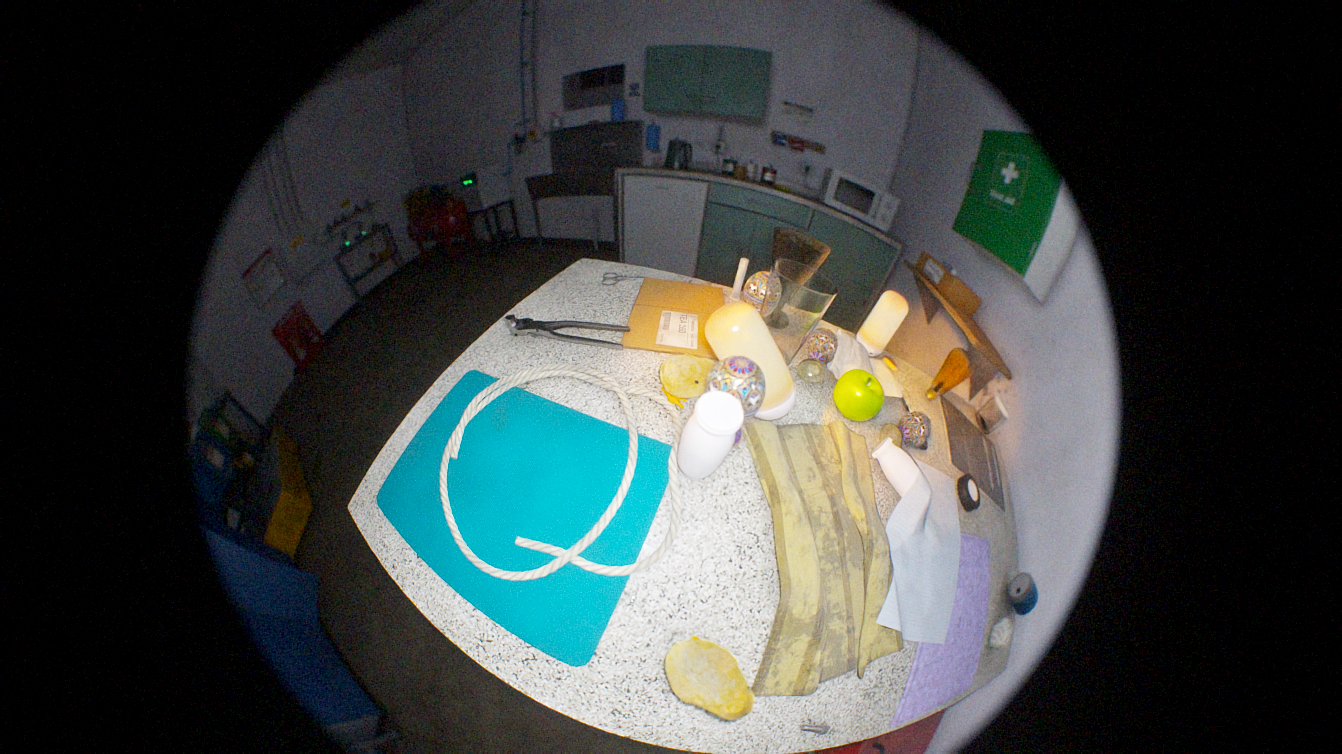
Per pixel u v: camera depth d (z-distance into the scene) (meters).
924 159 0.459
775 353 0.240
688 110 0.947
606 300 0.445
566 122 1.324
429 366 1.330
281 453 0.502
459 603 0.157
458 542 0.185
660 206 1.364
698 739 0.092
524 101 1.123
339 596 0.397
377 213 1.645
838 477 0.256
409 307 1.830
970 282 0.418
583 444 0.270
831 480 0.254
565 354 0.357
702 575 0.199
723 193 1.166
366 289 2.073
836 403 0.308
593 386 0.324
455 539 0.187
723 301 0.449
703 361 0.256
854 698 0.090
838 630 0.150
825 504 0.237
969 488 0.218
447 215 1.866
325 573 0.425
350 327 1.738
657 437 0.284
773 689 0.120
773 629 0.161
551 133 1.420
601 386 0.317
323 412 1.020
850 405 0.281
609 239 2.260
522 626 0.154
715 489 0.250
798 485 0.251
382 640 0.378
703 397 0.189
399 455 0.241
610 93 1.052
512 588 0.175
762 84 0.640
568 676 0.133
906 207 0.780
